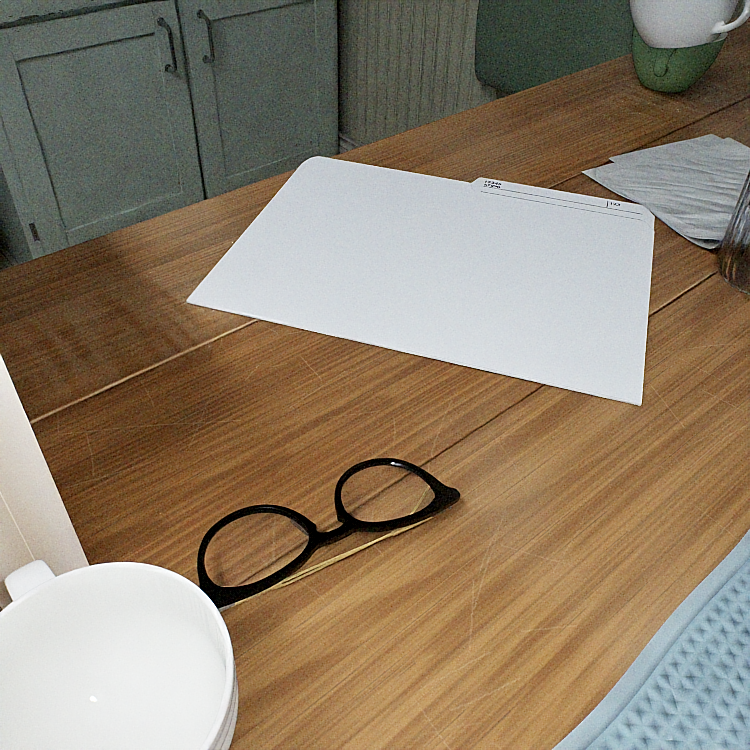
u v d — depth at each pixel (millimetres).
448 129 711
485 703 301
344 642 319
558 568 350
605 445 409
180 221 573
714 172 648
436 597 337
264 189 614
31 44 1408
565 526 368
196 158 1778
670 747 289
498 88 1507
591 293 508
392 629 324
